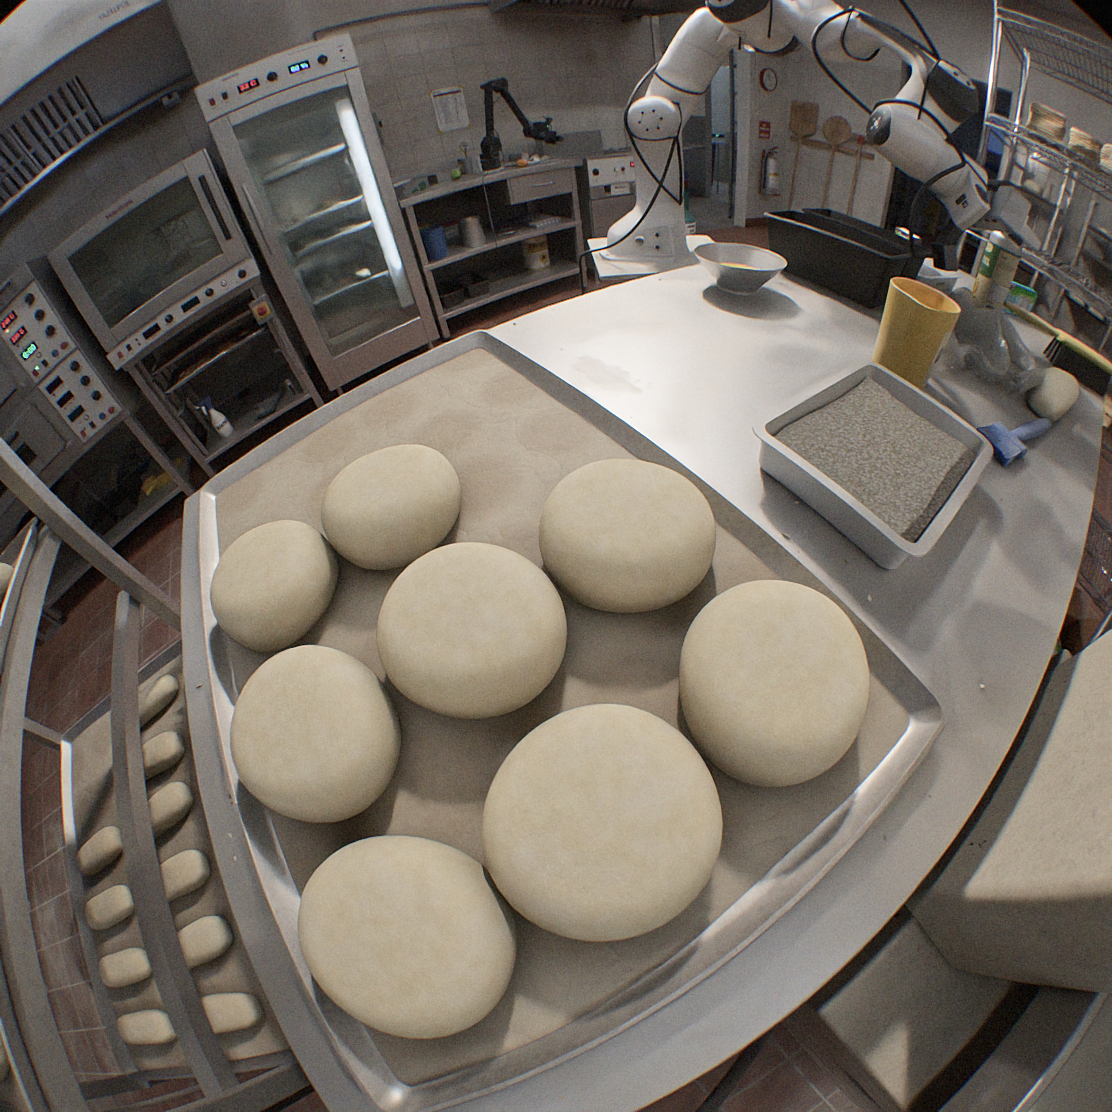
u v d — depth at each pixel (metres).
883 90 1.544
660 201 0.736
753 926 0.159
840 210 2.845
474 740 0.247
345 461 0.411
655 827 0.165
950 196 0.301
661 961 0.167
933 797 0.184
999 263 0.369
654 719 0.203
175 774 0.437
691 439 0.365
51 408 1.052
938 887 0.211
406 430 0.422
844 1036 0.198
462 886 0.168
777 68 1.999
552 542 0.266
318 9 0.835
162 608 0.476
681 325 0.486
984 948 0.154
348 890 0.164
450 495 0.317
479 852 0.211
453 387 0.455
